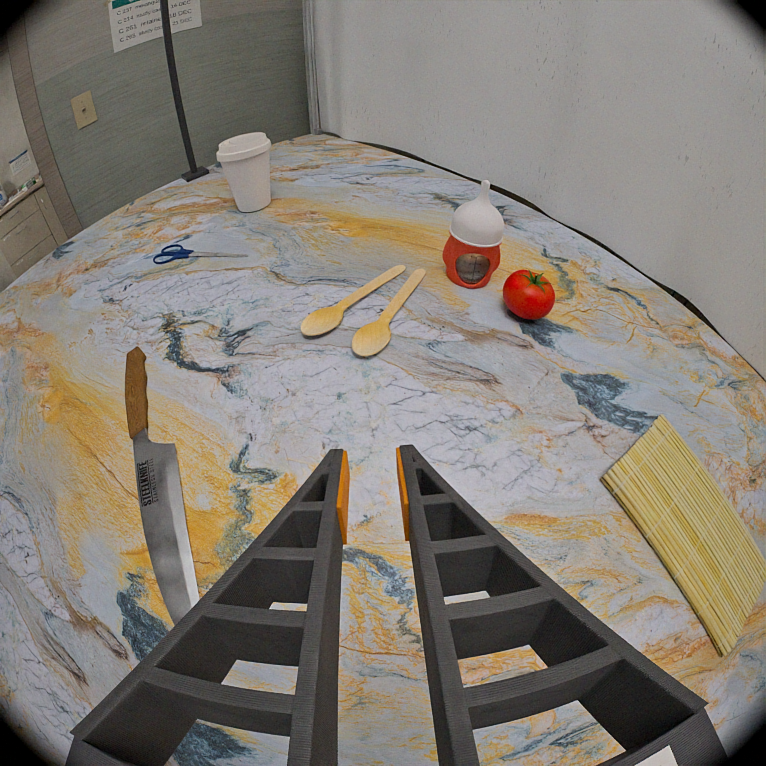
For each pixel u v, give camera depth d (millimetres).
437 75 507
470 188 582
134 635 166
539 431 282
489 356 332
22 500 212
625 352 341
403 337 345
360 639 187
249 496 246
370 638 187
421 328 353
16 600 146
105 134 650
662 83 244
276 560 58
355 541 229
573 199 477
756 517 204
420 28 450
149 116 721
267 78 899
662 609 176
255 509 240
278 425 285
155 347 338
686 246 368
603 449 270
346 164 654
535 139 475
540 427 285
